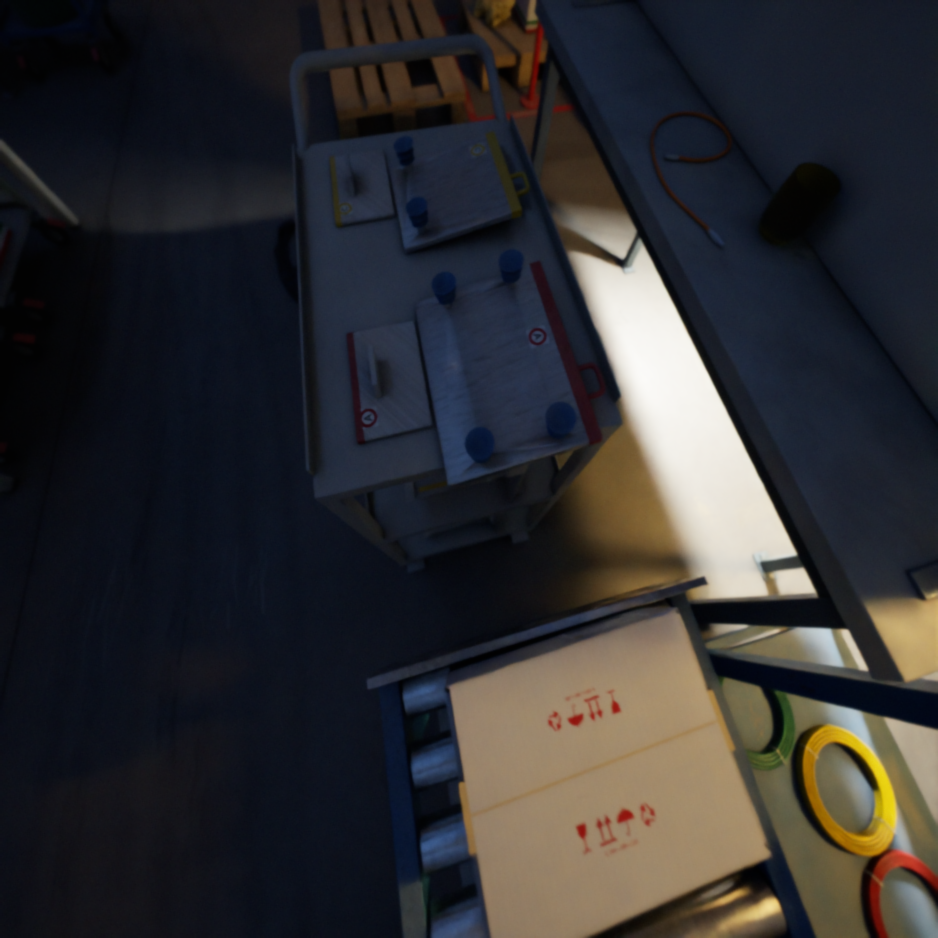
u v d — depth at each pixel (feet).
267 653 3.754
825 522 1.481
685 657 1.192
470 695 1.141
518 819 1.037
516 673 1.165
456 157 2.127
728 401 1.979
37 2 6.496
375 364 1.609
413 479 1.600
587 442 1.472
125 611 3.864
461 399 1.613
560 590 4.031
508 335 1.685
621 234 6.004
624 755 1.096
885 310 1.752
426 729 3.553
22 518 4.181
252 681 3.664
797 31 1.909
